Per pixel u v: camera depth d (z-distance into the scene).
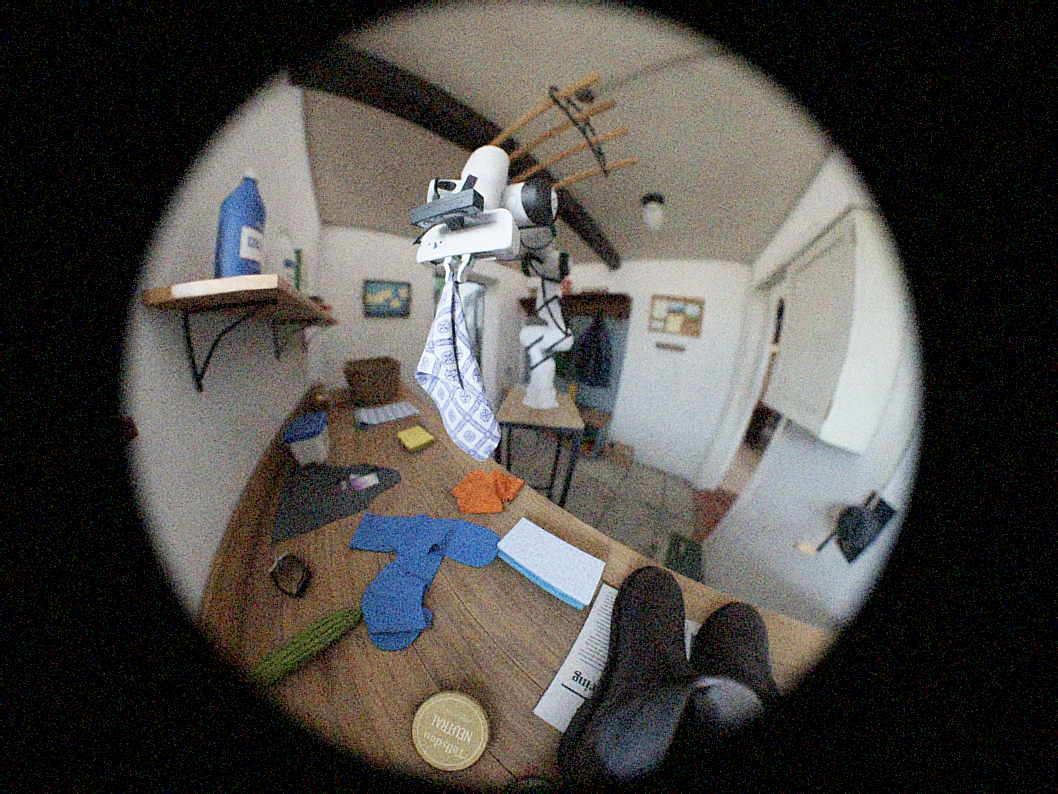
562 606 0.182
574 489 1.516
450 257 0.264
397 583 0.176
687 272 1.223
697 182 0.447
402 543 0.240
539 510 0.365
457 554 0.251
